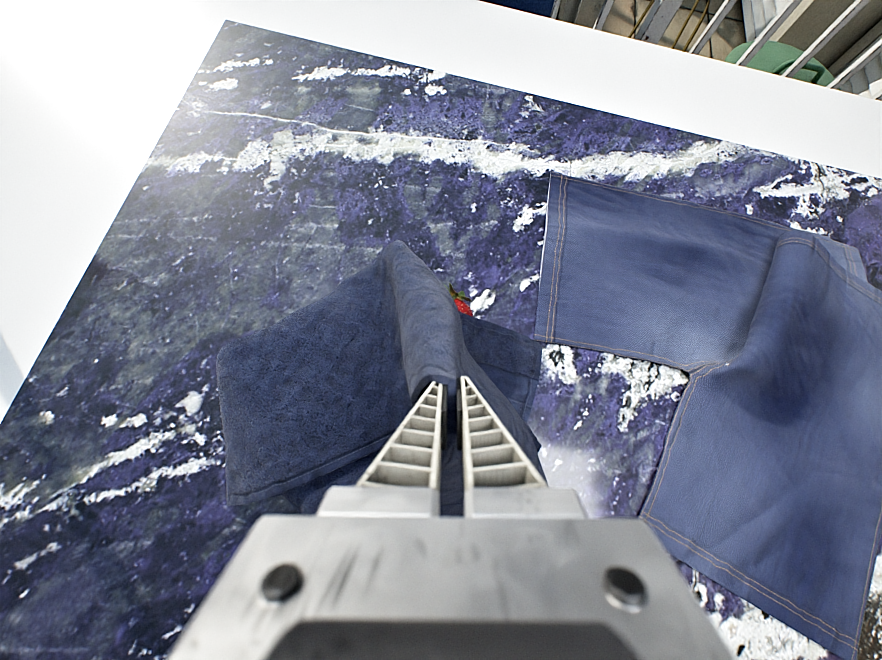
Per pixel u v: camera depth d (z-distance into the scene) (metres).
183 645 0.052
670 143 0.447
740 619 0.303
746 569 0.312
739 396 0.349
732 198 0.431
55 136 0.372
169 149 0.380
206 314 0.334
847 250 0.421
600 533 0.070
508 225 0.391
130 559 0.276
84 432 0.297
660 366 0.361
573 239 0.385
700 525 0.319
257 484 0.275
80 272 0.335
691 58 0.495
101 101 0.389
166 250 0.348
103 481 0.289
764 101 0.485
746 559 0.314
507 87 0.449
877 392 0.370
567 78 0.463
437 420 0.133
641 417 0.344
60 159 0.366
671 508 0.320
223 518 0.289
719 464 0.335
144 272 0.340
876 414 0.364
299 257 0.359
